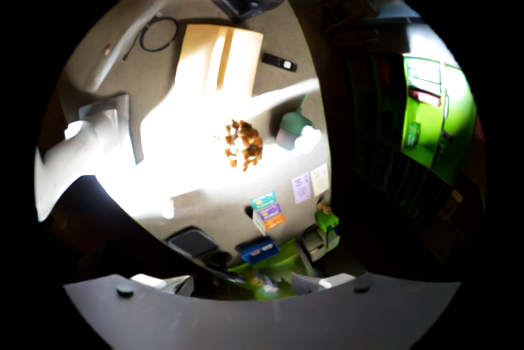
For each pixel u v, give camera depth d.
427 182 0.957
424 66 0.345
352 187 2.185
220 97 0.241
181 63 0.181
